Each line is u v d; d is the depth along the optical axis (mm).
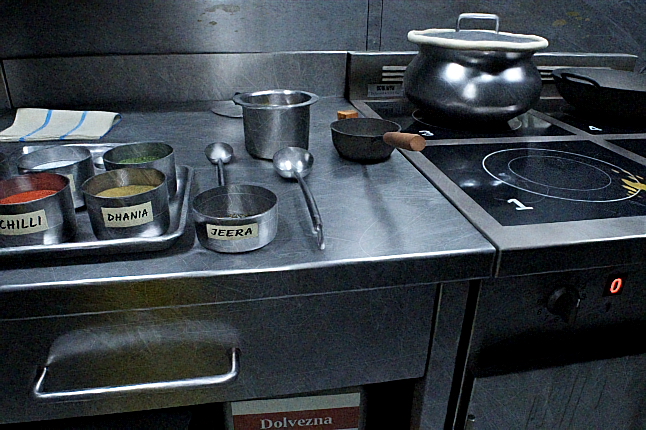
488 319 613
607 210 614
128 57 1075
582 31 1268
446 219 583
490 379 614
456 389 656
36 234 478
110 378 520
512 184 691
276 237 535
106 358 508
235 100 746
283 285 489
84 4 1035
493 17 948
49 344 488
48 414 526
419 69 947
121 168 565
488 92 879
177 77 1113
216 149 766
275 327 530
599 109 1015
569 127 986
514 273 538
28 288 441
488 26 1218
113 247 482
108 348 503
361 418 789
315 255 501
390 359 582
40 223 476
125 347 507
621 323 665
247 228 489
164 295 470
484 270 528
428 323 568
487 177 714
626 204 633
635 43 1311
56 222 489
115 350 506
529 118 1050
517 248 525
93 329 490
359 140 735
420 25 1188
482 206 619
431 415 639
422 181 695
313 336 545
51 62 1049
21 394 509
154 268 472
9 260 470
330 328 545
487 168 750
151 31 1084
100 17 1052
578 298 588
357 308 539
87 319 484
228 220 480
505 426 662
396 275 510
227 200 565
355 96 1178
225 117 1011
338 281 499
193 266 477
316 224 516
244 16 1107
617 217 598
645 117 1003
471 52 873
